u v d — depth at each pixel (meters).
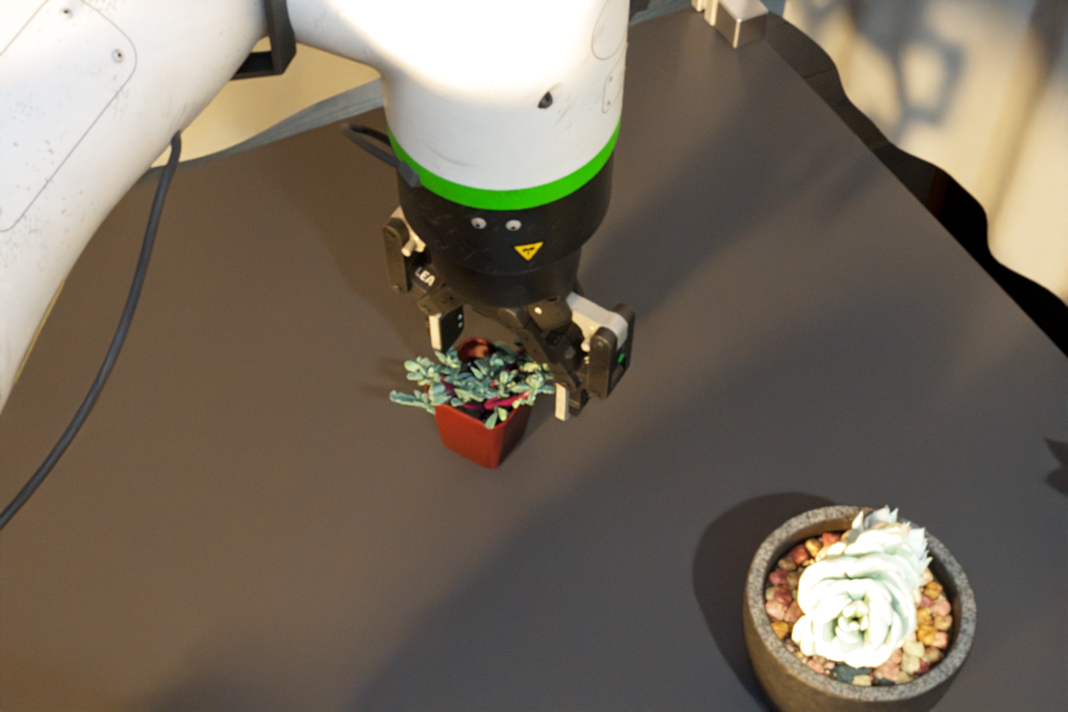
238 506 0.979
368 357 1.054
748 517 0.981
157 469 0.995
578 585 0.949
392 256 0.886
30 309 0.578
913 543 0.838
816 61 2.392
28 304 0.576
